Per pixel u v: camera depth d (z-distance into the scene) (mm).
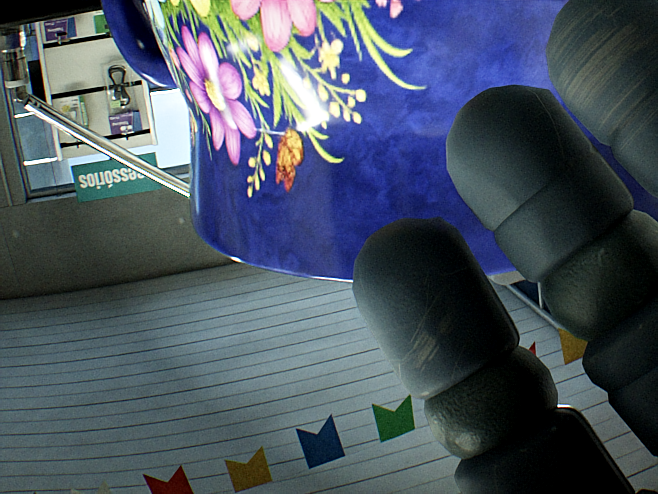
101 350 2987
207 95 135
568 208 75
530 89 83
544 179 76
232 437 2454
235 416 2589
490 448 74
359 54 123
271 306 3480
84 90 1732
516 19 130
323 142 130
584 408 2609
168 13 132
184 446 2368
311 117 128
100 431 2376
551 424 75
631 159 68
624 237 75
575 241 75
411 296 77
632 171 69
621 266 73
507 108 79
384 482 2243
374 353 3056
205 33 127
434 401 77
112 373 2808
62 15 266
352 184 130
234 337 3182
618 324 73
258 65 125
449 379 75
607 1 69
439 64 127
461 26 126
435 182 132
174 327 3249
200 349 3068
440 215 132
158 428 2460
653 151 66
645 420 71
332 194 130
